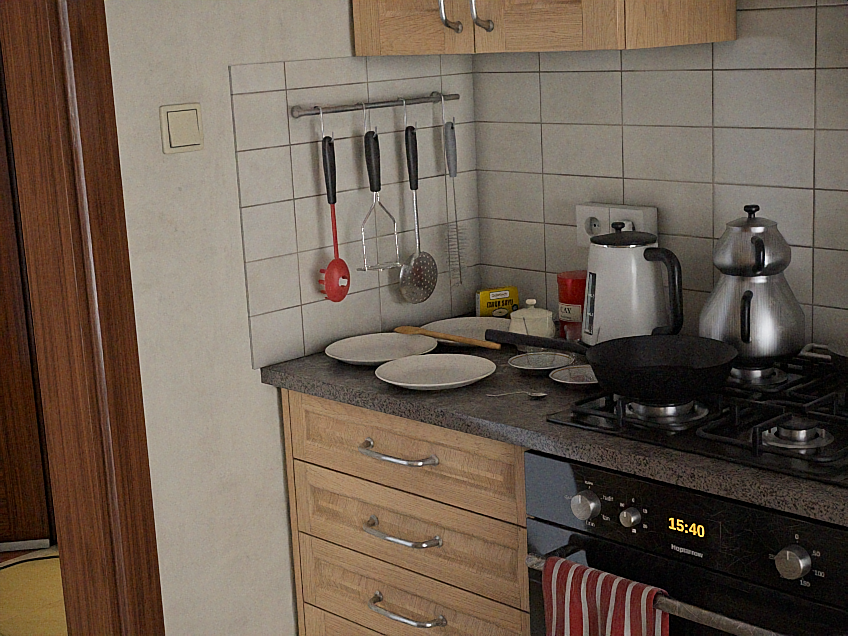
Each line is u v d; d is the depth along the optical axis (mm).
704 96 2438
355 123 2620
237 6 2407
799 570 1752
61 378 2341
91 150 2223
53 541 4226
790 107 2321
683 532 1901
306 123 2536
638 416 2079
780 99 2332
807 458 1822
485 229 2882
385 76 2660
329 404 2456
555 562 2007
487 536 2224
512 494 2176
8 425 4090
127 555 2364
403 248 2748
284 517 2622
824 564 1749
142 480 2373
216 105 2400
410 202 2746
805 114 2304
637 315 2394
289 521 2632
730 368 2047
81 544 2400
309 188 2559
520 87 2741
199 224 2405
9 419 4086
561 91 2668
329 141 2497
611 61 2570
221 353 2471
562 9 2212
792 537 1776
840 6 2224
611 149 2607
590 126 2633
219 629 2543
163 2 2301
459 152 2828
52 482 2435
